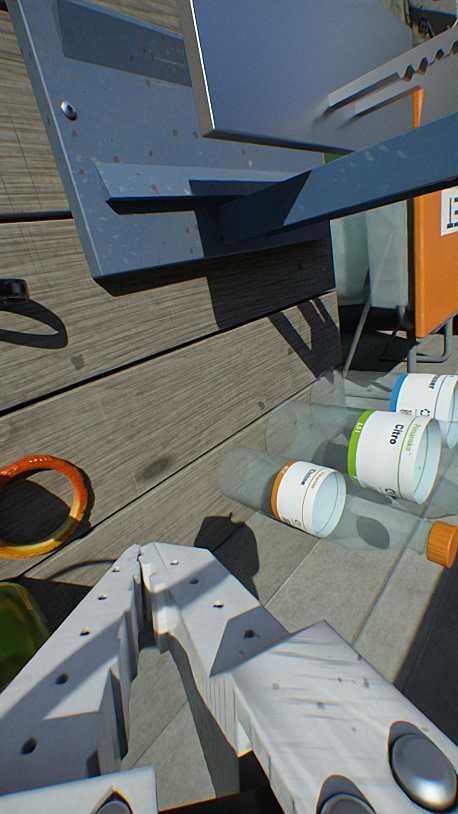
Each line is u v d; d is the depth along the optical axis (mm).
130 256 270
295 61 208
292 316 459
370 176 229
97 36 229
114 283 282
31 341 244
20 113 224
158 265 289
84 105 234
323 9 222
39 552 254
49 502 266
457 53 187
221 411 386
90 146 240
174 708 266
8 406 239
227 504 411
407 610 300
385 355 902
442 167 202
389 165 219
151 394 319
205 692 57
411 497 332
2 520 244
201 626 65
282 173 384
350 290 2332
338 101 234
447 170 201
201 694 60
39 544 256
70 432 271
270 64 194
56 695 53
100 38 231
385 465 336
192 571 83
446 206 547
